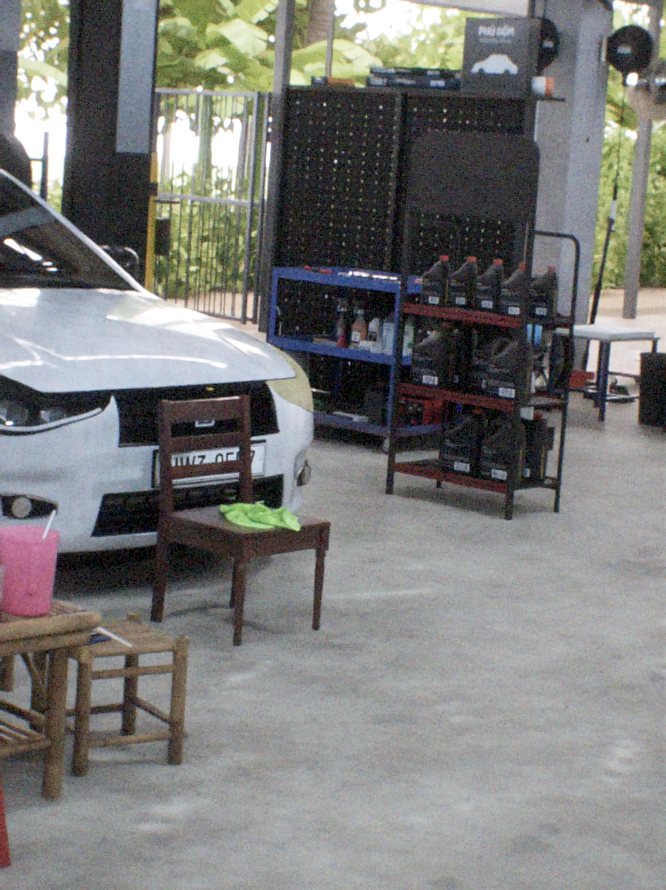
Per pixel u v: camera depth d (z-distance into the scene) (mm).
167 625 6553
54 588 6963
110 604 6786
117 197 9395
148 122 9467
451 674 6182
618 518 9038
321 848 4595
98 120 9386
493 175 8743
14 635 4604
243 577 6313
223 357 7246
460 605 7118
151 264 12117
